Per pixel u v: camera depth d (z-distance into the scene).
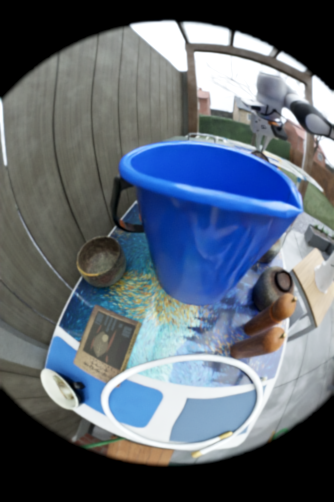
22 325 0.145
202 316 0.291
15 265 0.163
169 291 0.305
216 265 0.181
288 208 0.098
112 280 0.301
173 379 0.192
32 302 0.210
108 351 0.217
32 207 0.201
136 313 0.298
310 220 1.798
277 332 0.124
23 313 0.165
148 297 0.325
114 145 0.419
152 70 0.274
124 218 0.516
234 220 0.125
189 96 0.808
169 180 0.315
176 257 0.195
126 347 0.229
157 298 0.324
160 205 0.147
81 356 0.193
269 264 0.372
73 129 0.217
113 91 0.234
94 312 0.276
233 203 0.097
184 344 0.250
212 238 0.147
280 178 0.180
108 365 0.193
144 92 0.382
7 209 0.121
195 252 0.171
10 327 0.091
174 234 0.165
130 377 0.191
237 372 0.185
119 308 0.304
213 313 0.294
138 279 0.357
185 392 0.166
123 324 0.264
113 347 0.225
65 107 0.132
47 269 0.278
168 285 0.284
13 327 0.106
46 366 0.133
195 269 0.197
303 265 0.499
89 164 0.347
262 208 0.096
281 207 0.096
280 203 0.098
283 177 0.171
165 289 0.317
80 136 0.257
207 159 0.296
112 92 0.234
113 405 0.115
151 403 0.139
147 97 0.429
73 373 0.158
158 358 0.228
